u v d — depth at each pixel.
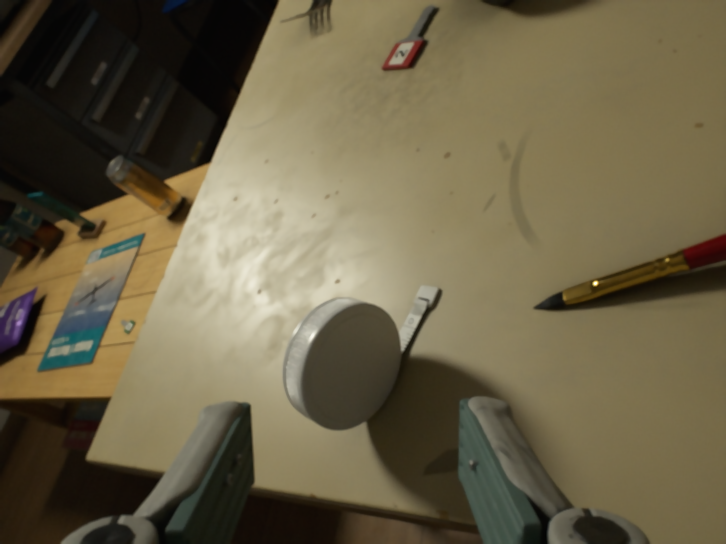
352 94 0.389
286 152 0.403
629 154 0.237
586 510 0.110
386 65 0.376
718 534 0.160
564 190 0.247
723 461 0.167
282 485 0.259
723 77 0.228
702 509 0.165
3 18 1.818
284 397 0.286
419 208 0.295
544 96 0.281
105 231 1.366
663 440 0.179
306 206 0.356
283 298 0.325
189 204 1.174
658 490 0.173
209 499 0.121
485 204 0.270
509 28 0.323
